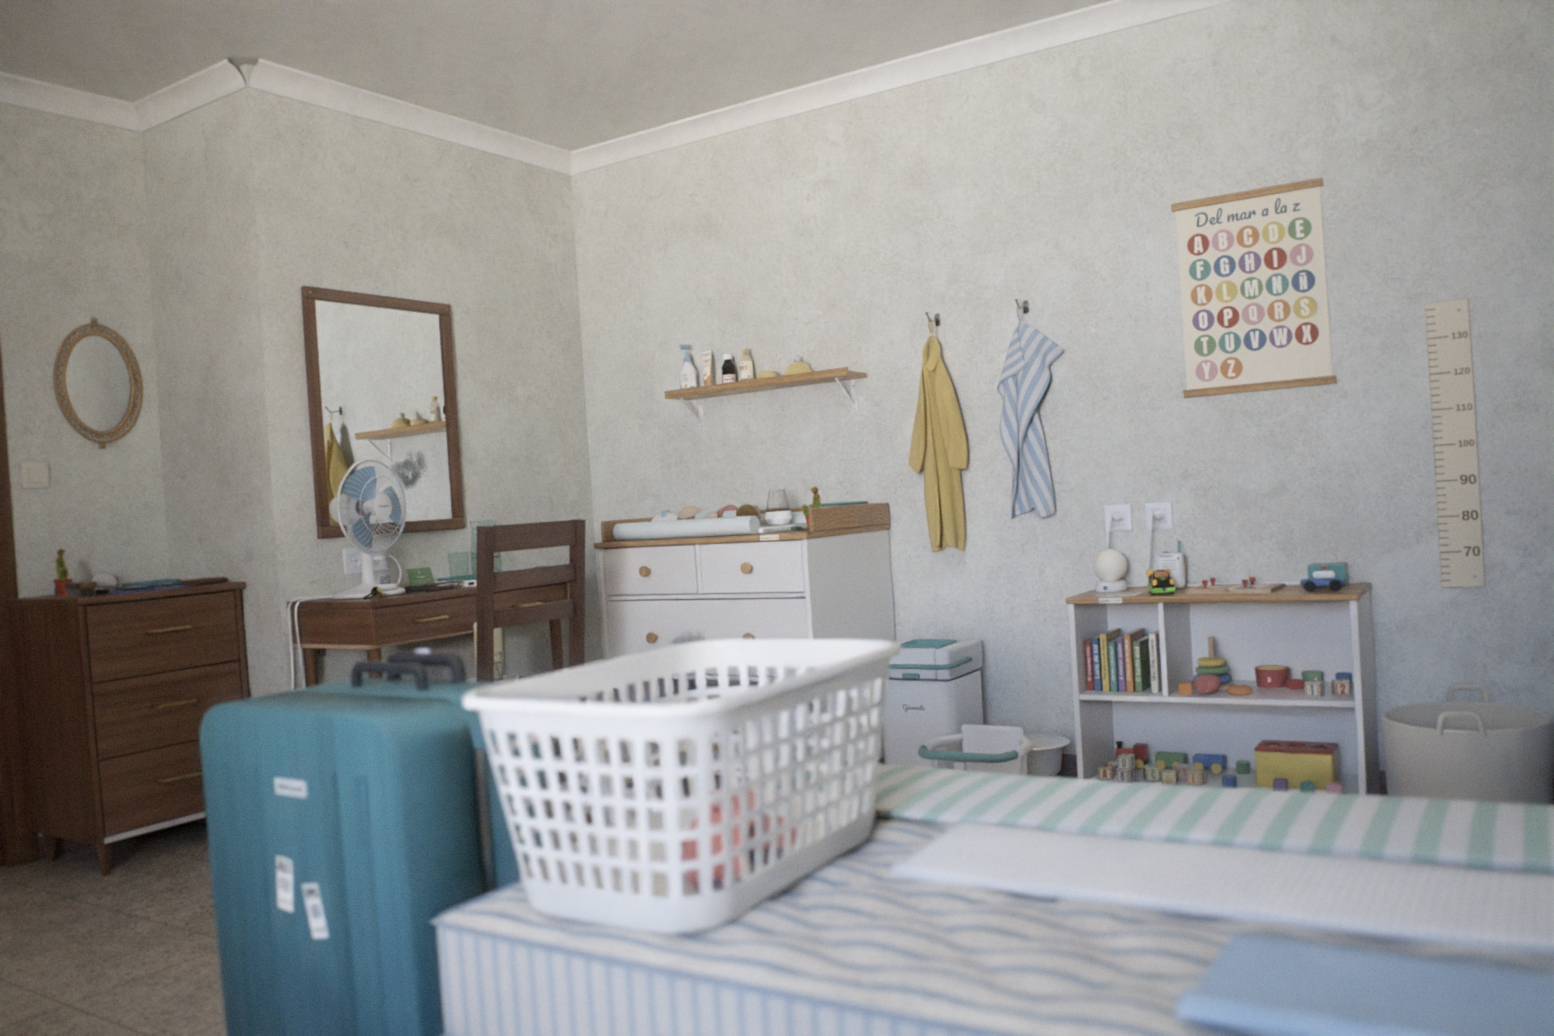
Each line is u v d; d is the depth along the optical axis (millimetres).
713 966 1273
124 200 3978
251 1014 1732
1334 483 3462
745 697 1345
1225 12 3555
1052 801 1773
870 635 4092
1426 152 3287
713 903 1352
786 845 1472
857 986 1193
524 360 4693
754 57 3979
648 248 4770
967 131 4021
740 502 4591
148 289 4040
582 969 1355
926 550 4180
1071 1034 1057
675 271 4704
